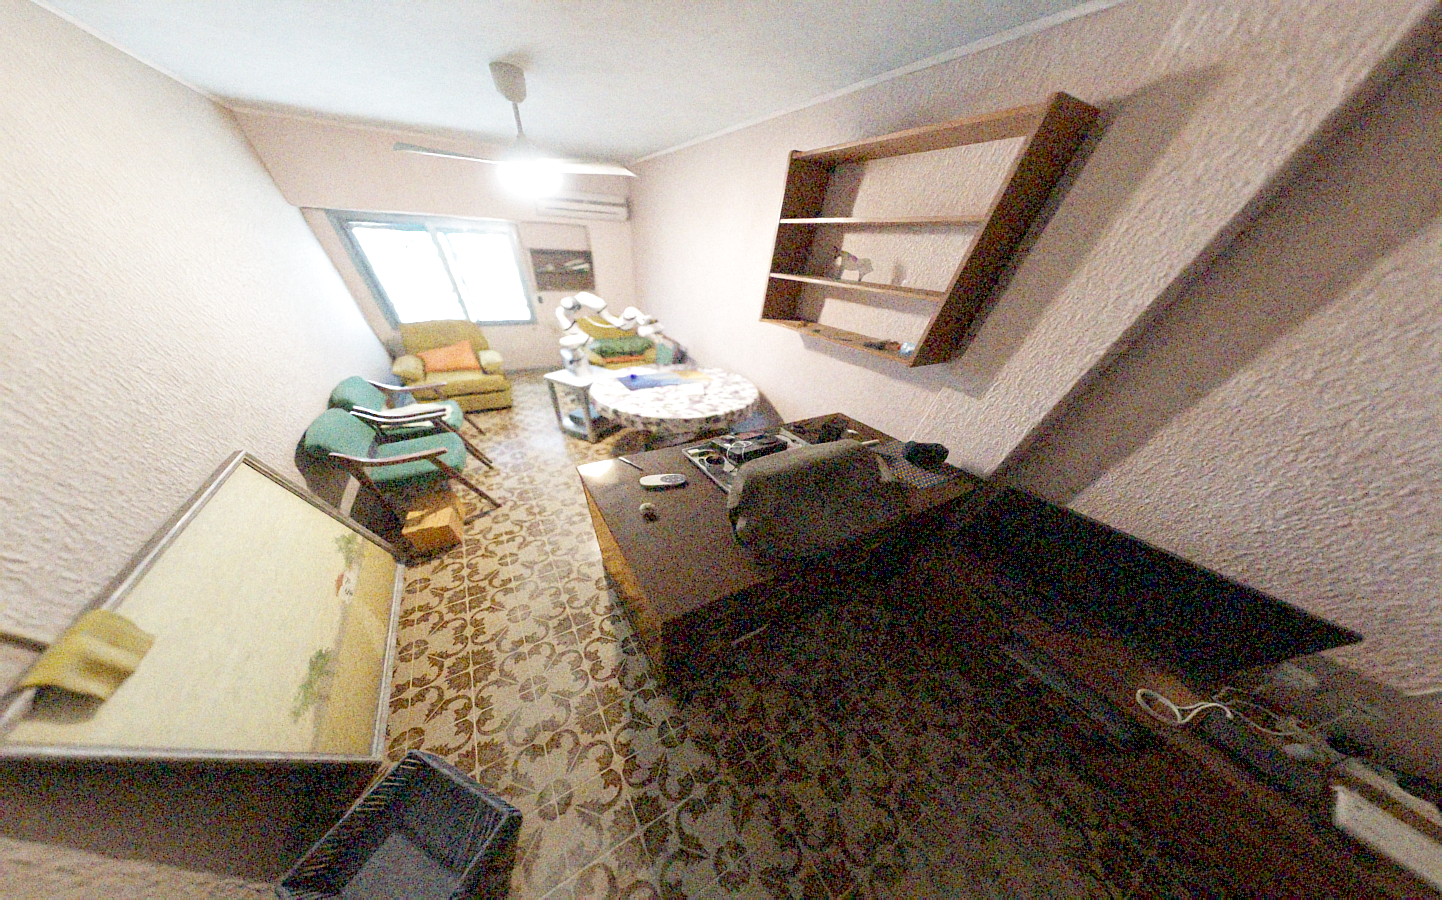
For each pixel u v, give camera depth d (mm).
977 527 1426
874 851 1068
